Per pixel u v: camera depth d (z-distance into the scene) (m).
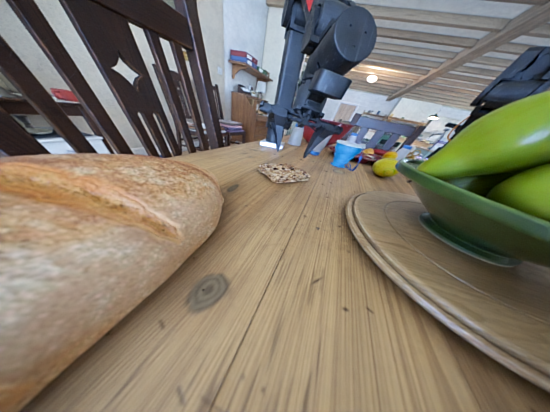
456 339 0.109
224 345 0.084
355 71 4.400
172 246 0.088
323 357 0.087
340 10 0.207
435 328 0.113
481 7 1.686
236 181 0.261
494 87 0.322
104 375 0.069
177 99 0.345
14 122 0.177
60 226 0.057
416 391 0.083
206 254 0.130
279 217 0.195
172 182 0.101
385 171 0.434
